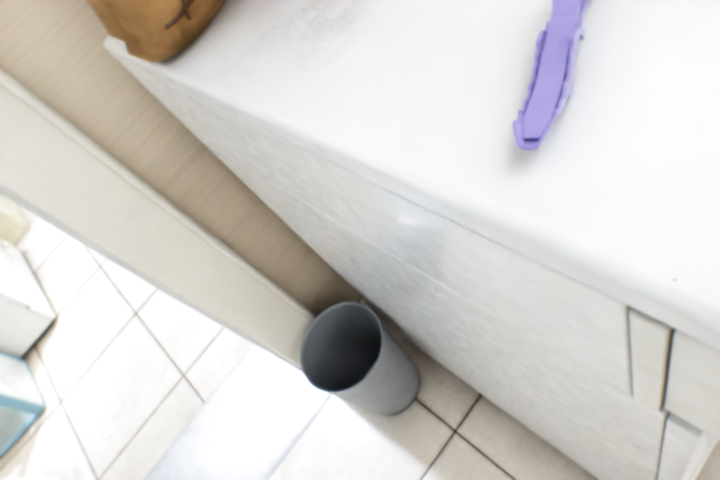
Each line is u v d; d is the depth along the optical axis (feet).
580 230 0.623
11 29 1.780
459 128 0.797
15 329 5.629
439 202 0.765
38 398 5.265
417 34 0.969
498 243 0.757
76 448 4.752
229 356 4.529
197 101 1.419
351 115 0.929
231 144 1.651
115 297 5.676
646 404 0.923
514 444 3.174
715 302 0.518
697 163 0.602
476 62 0.858
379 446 3.534
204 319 4.900
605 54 0.748
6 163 1.874
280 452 3.816
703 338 0.553
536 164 0.701
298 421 3.883
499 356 1.600
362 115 0.916
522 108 0.708
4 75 1.754
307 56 1.097
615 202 0.622
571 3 0.745
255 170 1.777
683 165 0.608
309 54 1.097
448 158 0.775
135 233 2.337
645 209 0.601
